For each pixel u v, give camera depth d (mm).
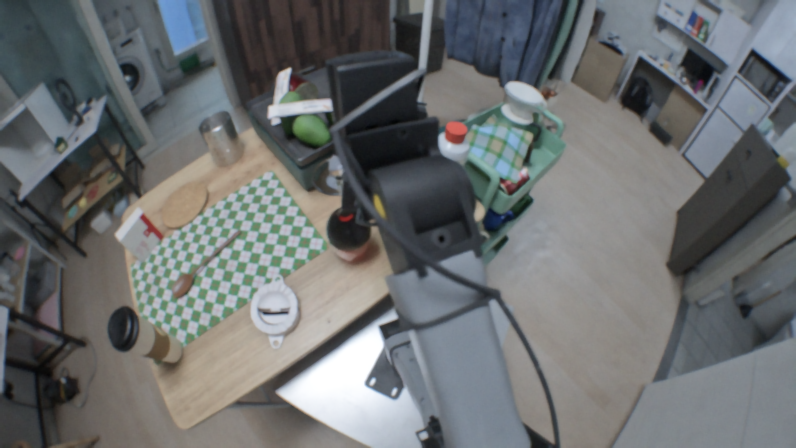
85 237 1315
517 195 689
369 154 197
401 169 176
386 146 198
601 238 1488
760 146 645
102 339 950
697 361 954
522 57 901
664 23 1808
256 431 879
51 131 753
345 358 549
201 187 667
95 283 1134
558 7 673
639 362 1033
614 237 1495
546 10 698
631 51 2477
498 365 162
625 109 2560
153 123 2090
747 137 809
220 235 595
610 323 1180
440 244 173
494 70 1051
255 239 594
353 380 523
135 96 1924
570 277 1340
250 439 853
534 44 839
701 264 1171
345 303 528
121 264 1242
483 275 170
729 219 844
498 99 2276
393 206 163
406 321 165
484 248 994
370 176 190
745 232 788
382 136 192
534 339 1159
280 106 542
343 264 574
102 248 1285
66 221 1046
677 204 1716
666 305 1207
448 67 2581
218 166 726
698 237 1085
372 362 547
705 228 1040
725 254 925
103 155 1307
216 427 854
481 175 705
